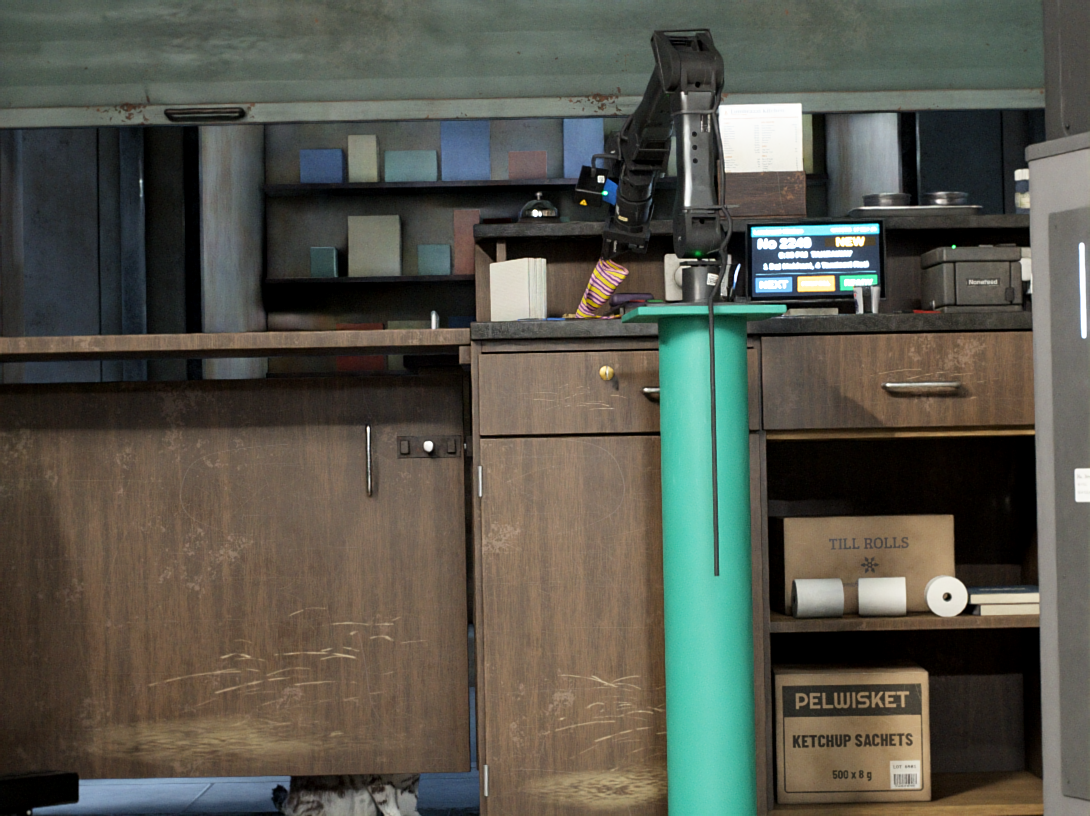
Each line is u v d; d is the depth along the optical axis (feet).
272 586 16.867
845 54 17.544
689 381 14.044
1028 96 17.479
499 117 17.455
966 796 15.686
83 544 16.865
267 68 17.520
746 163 16.863
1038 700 16.477
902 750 15.480
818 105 17.469
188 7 17.523
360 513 16.881
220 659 16.854
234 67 17.516
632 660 15.200
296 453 16.887
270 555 16.871
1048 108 9.413
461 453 16.894
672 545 14.101
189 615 16.859
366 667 16.859
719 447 14.028
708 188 14.268
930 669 16.986
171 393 16.891
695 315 14.019
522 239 16.787
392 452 16.891
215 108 17.311
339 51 17.523
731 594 14.029
